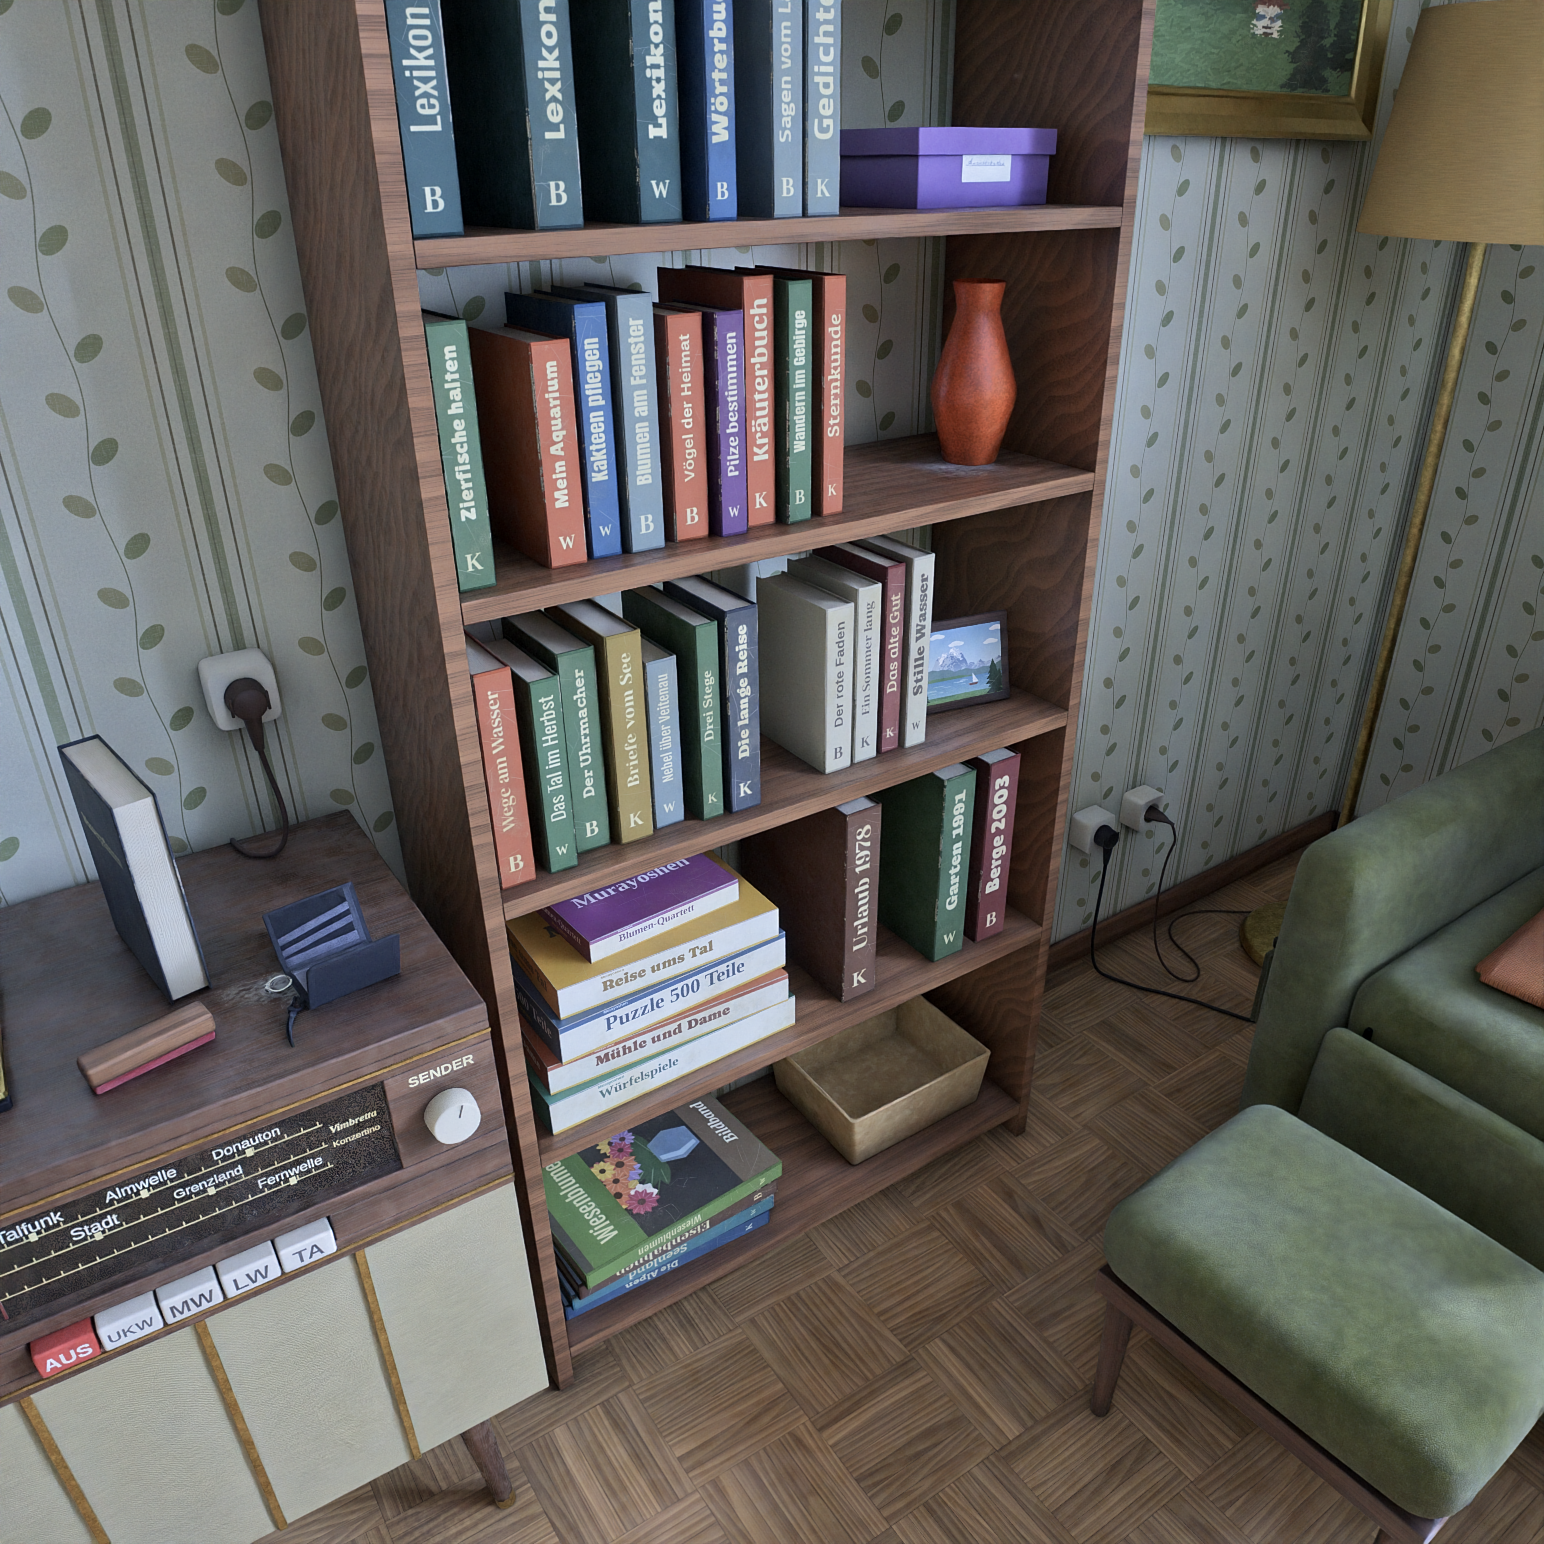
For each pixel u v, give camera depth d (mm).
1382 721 2443
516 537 1101
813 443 1166
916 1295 1572
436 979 1002
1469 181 1499
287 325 1070
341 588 1194
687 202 1005
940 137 1133
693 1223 1492
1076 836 2051
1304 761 2434
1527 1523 1268
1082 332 1297
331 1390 1058
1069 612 1432
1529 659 2153
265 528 1130
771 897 1580
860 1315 1546
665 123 950
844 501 1239
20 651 1051
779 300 1077
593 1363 1488
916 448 1453
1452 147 1503
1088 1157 1784
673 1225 1470
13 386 969
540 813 1136
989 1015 1797
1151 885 2284
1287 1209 1238
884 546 1334
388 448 964
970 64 1320
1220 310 1758
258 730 1135
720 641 1180
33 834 1118
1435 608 2281
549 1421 1418
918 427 1526
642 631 1248
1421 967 1428
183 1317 913
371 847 1195
